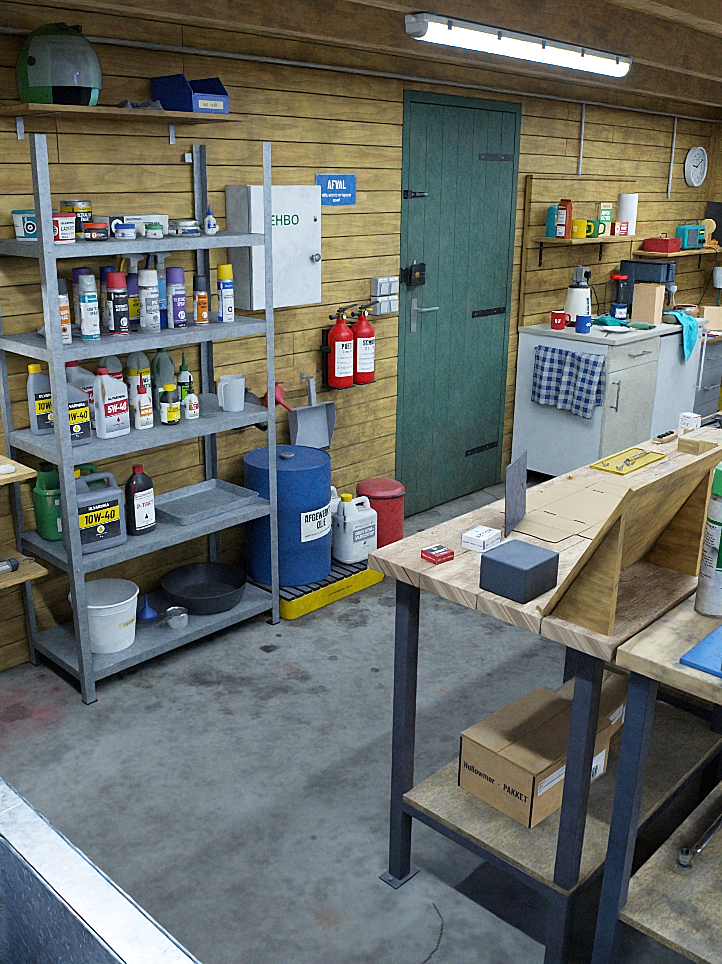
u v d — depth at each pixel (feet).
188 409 10.339
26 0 8.946
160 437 9.781
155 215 9.966
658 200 18.967
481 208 14.990
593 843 6.584
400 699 6.886
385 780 8.685
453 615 12.016
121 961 3.016
